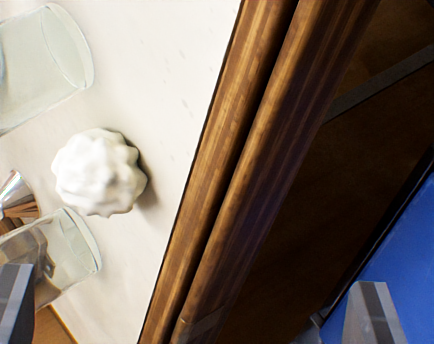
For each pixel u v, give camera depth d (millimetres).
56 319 1070
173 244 706
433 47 1344
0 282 250
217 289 747
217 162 592
